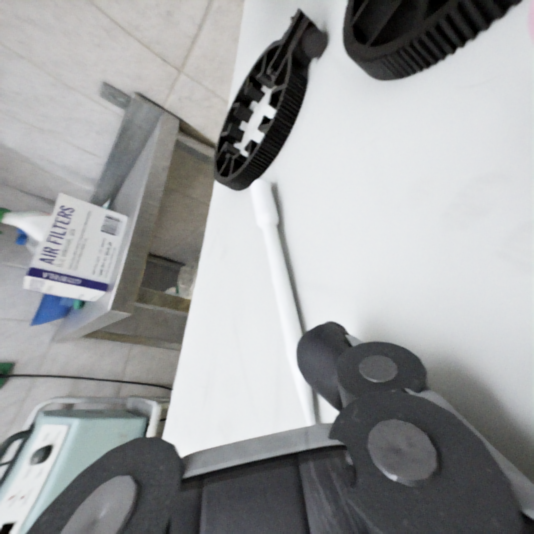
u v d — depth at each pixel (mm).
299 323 139
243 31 354
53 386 1356
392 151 128
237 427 158
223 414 172
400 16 135
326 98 180
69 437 1025
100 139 852
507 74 104
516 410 78
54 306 1171
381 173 129
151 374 1565
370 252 122
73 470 1014
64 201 633
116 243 668
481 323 86
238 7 536
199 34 579
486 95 106
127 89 699
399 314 105
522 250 85
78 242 629
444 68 122
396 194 120
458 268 94
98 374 1445
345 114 161
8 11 627
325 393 84
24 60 694
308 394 121
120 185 1008
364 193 134
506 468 56
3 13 632
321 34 191
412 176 117
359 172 140
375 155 135
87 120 798
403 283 107
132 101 701
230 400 170
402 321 103
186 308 676
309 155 177
